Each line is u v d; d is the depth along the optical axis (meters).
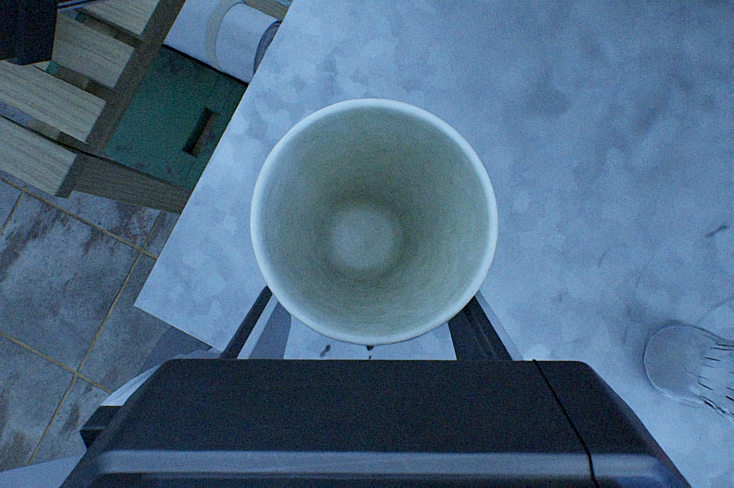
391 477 0.061
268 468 0.061
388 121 0.134
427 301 0.142
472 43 0.283
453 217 0.155
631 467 0.061
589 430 0.066
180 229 0.277
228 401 0.071
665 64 0.278
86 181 0.442
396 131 0.141
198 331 0.271
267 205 0.127
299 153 0.135
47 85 0.373
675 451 0.257
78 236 1.174
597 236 0.270
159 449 0.062
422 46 0.283
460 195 0.144
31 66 0.375
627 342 0.264
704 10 0.280
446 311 0.121
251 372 0.078
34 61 0.300
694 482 0.256
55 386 1.140
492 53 0.282
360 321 0.138
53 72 0.860
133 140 0.844
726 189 0.270
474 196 0.132
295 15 0.288
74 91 0.372
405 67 0.282
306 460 0.061
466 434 0.065
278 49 0.286
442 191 0.158
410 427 0.066
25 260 1.172
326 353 0.268
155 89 0.851
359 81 0.283
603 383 0.078
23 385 1.143
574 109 0.277
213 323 0.272
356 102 0.125
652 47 0.279
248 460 0.061
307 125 0.124
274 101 0.283
